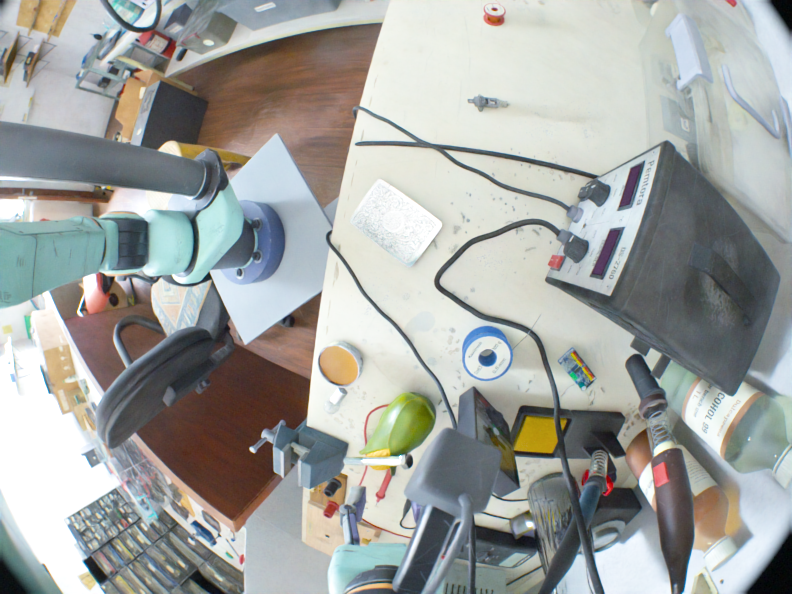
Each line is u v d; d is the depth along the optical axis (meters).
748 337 0.085
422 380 0.323
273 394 1.065
